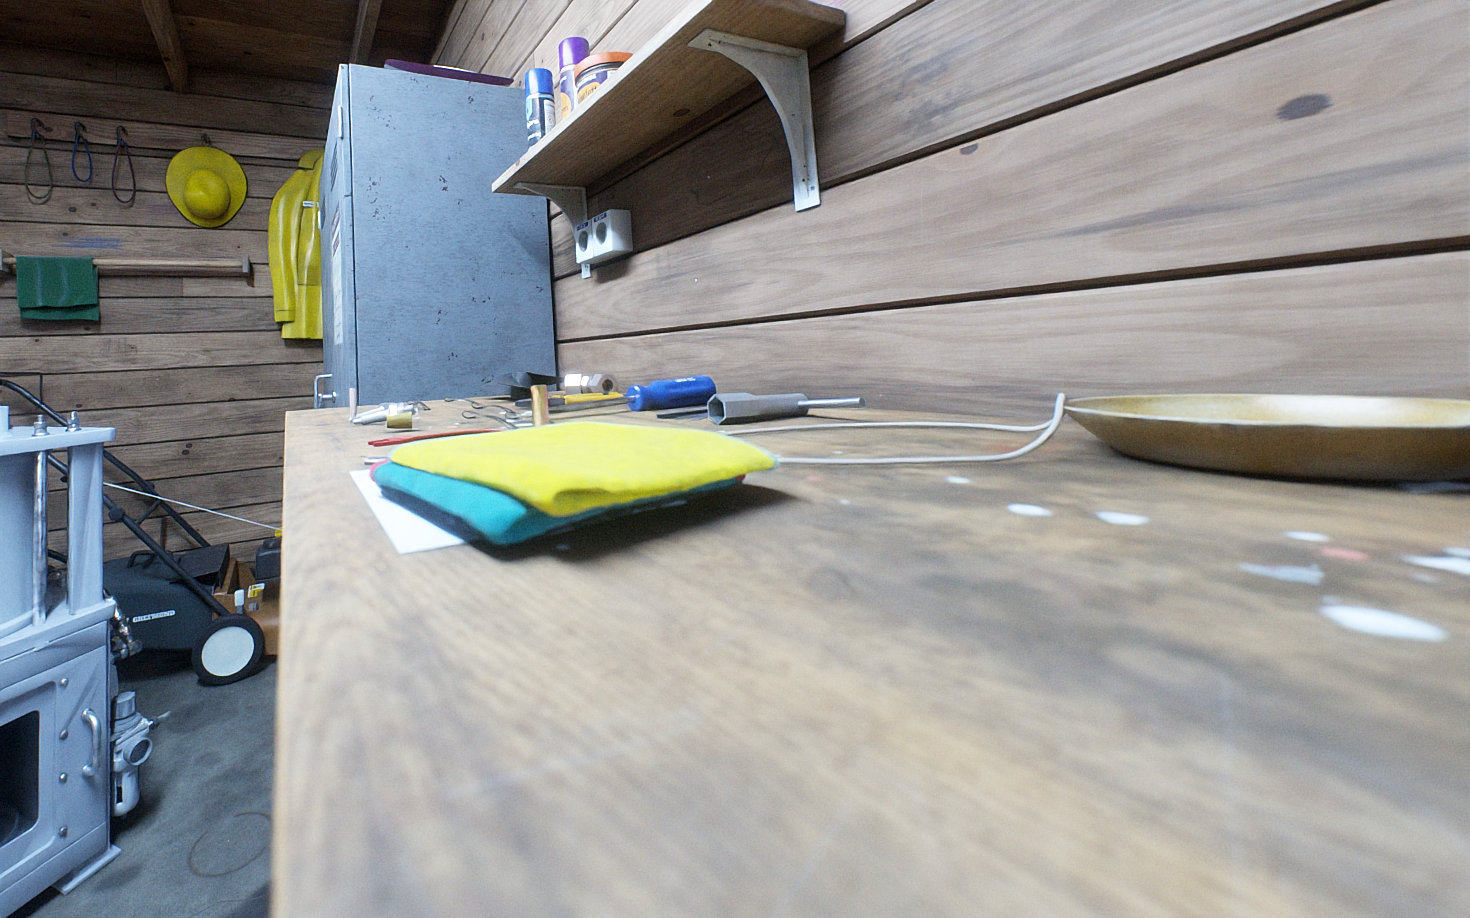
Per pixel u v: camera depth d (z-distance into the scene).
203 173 2.228
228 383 2.315
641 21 0.955
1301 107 0.339
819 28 0.612
